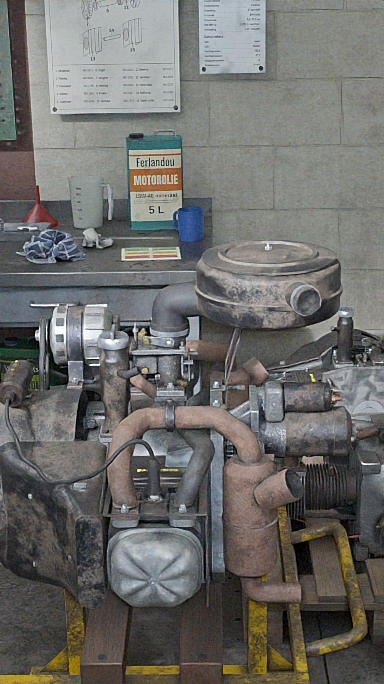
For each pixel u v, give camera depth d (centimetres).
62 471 189.4
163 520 182.6
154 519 182.8
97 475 189.0
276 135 383.4
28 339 374.2
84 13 366.6
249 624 254.5
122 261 330.9
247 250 196.0
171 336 199.1
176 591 177.8
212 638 192.3
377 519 306.2
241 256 193.7
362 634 198.6
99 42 369.4
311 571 334.0
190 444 188.7
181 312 198.1
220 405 202.1
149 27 367.7
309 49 374.4
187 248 343.9
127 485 180.5
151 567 177.0
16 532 195.8
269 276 185.5
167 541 177.7
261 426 197.7
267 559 188.3
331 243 394.9
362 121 381.5
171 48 369.7
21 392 200.0
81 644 256.6
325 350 380.9
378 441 315.3
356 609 204.4
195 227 350.2
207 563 180.9
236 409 199.1
